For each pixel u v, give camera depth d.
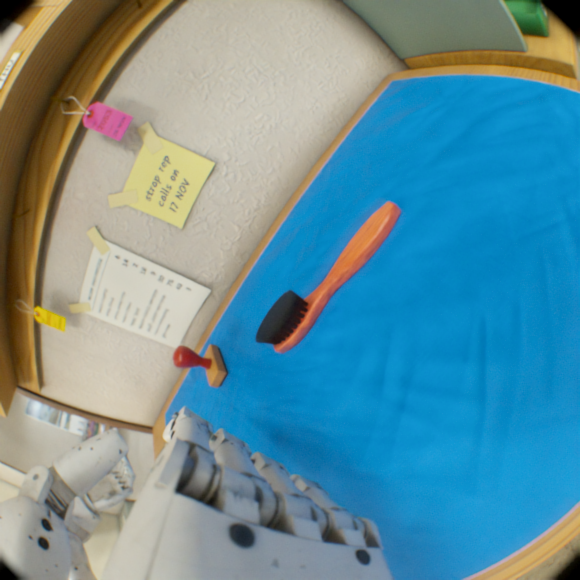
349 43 0.235
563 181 0.072
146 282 0.355
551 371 0.068
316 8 0.185
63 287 0.298
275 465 0.089
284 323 0.207
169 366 0.469
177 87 0.219
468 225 0.132
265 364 0.254
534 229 0.092
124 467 0.343
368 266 0.193
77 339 0.354
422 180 0.173
